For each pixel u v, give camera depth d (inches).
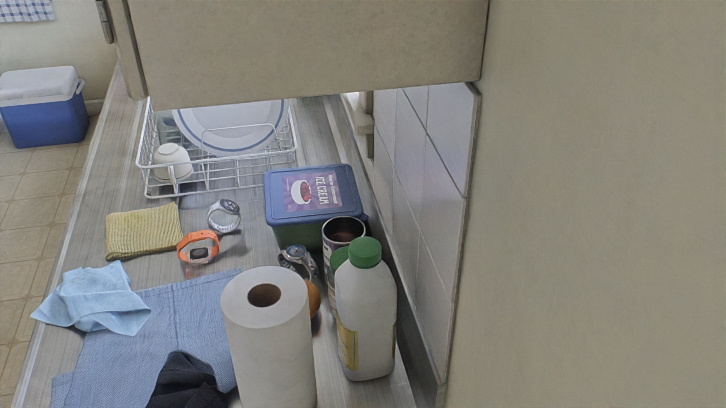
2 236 103.61
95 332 39.81
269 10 19.06
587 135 15.29
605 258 15.15
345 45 20.23
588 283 16.14
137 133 61.11
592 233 15.63
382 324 34.17
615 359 15.24
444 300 29.57
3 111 120.97
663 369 13.29
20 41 125.94
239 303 29.84
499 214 21.92
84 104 131.94
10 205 110.71
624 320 14.62
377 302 33.01
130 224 48.63
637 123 13.17
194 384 35.67
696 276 11.87
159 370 36.72
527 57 18.11
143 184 53.93
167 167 51.81
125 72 19.78
